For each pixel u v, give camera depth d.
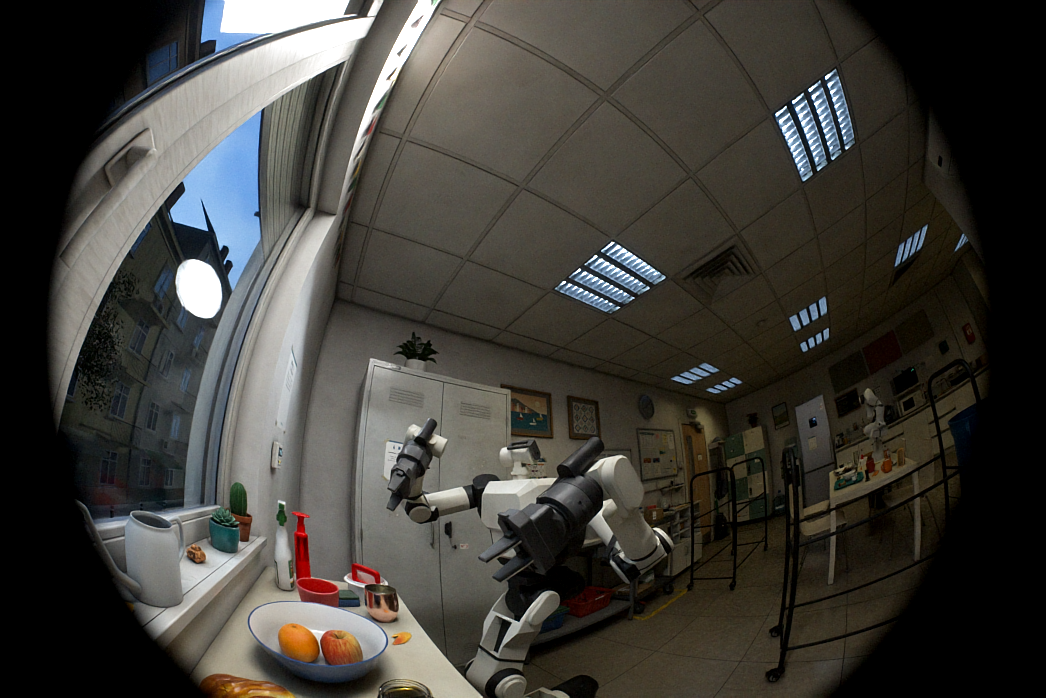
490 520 0.830
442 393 1.733
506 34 0.672
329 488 1.497
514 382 2.663
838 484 1.229
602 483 0.459
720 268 1.795
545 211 1.482
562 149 1.155
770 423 4.175
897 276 1.373
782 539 2.090
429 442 0.834
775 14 0.301
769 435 4.119
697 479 3.694
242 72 0.148
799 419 3.233
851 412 2.664
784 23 0.314
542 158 1.207
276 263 0.771
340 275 1.818
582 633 1.476
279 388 0.810
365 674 0.187
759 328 2.535
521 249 1.728
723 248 1.609
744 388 4.434
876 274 1.467
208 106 0.129
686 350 2.935
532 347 2.796
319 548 1.256
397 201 1.365
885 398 2.059
